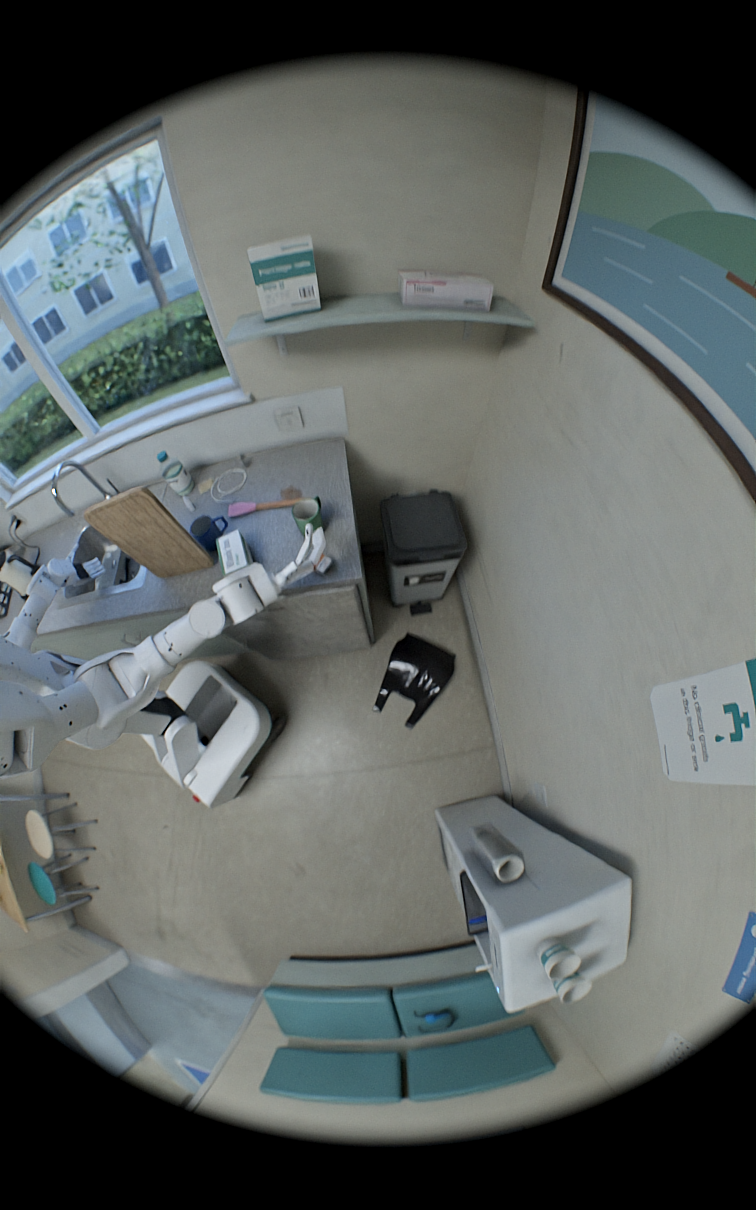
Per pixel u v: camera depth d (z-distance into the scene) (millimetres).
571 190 197
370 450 1189
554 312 503
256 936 1052
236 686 1326
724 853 221
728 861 204
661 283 208
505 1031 424
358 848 1312
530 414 775
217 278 467
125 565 1038
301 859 1280
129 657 508
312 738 1537
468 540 1579
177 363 3214
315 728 1557
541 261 439
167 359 3091
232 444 1015
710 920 166
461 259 517
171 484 945
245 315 589
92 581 1044
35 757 267
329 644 1479
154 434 862
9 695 245
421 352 808
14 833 782
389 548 1254
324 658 1698
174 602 850
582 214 233
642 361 331
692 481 340
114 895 1021
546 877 536
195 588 866
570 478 681
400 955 1013
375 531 1746
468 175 271
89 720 398
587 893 407
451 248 486
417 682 1548
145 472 1001
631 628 553
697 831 305
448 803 1399
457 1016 564
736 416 212
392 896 1198
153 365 3081
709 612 348
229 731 1196
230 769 1136
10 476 753
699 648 372
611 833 570
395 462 1273
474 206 359
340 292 593
